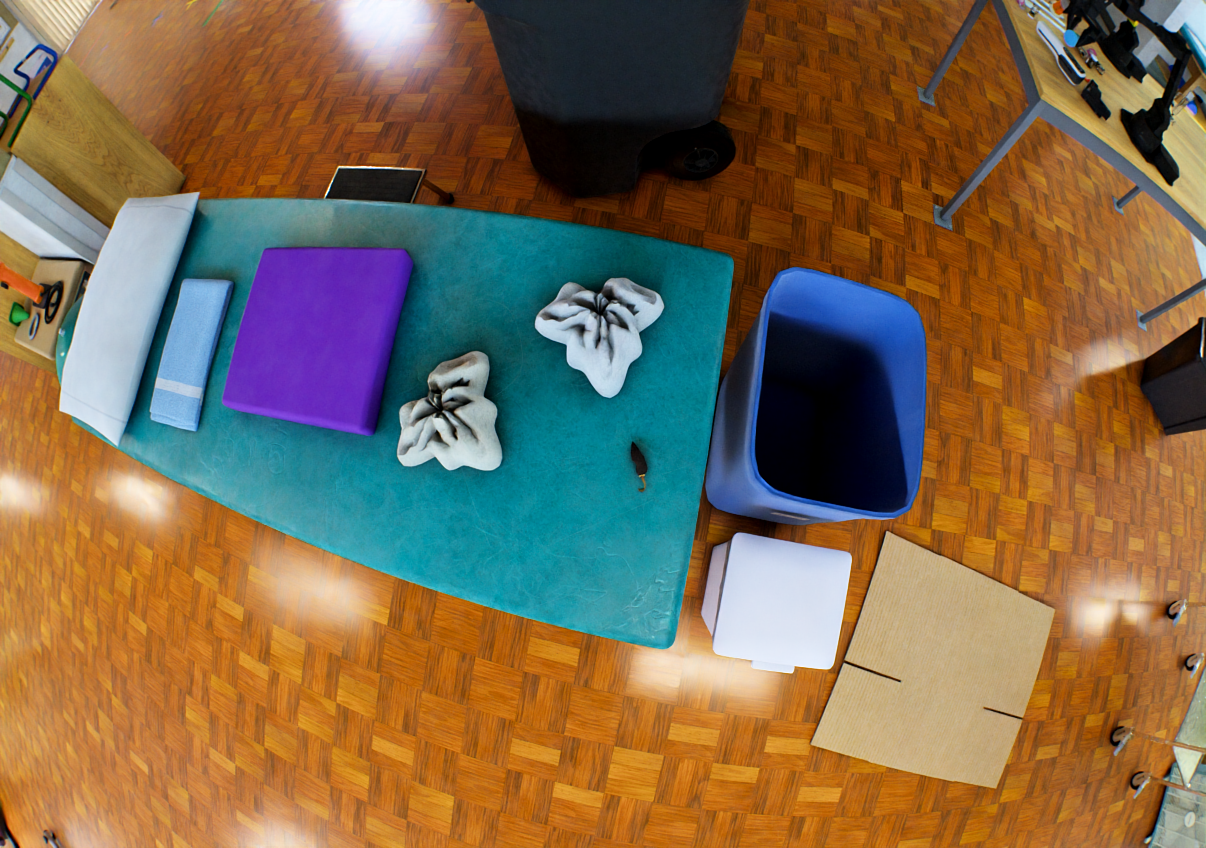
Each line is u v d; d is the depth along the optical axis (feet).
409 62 6.127
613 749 4.448
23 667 4.228
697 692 4.552
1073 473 4.866
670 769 4.399
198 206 3.422
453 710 4.523
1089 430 4.968
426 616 4.709
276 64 6.352
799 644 3.312
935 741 4.320
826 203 5.540
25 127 2.453
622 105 4.137
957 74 6.113
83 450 5.071
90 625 4.532
